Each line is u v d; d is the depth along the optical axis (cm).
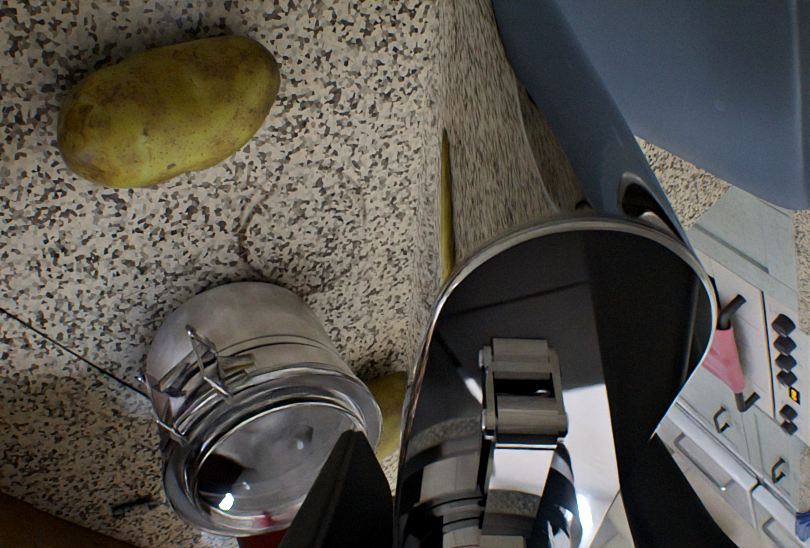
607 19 27.5
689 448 224.4
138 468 40.5
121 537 43.2
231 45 26.8
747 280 99.0
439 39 9.6
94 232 31.2
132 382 36.9
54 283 31.5
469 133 5.7
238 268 36.2
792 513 176.3
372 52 33.0
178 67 26.0
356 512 7.5
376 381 44.1
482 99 6.0
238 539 45.6
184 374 30.6
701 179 52.0
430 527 6.4
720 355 116.8
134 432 38.9
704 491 300.5
